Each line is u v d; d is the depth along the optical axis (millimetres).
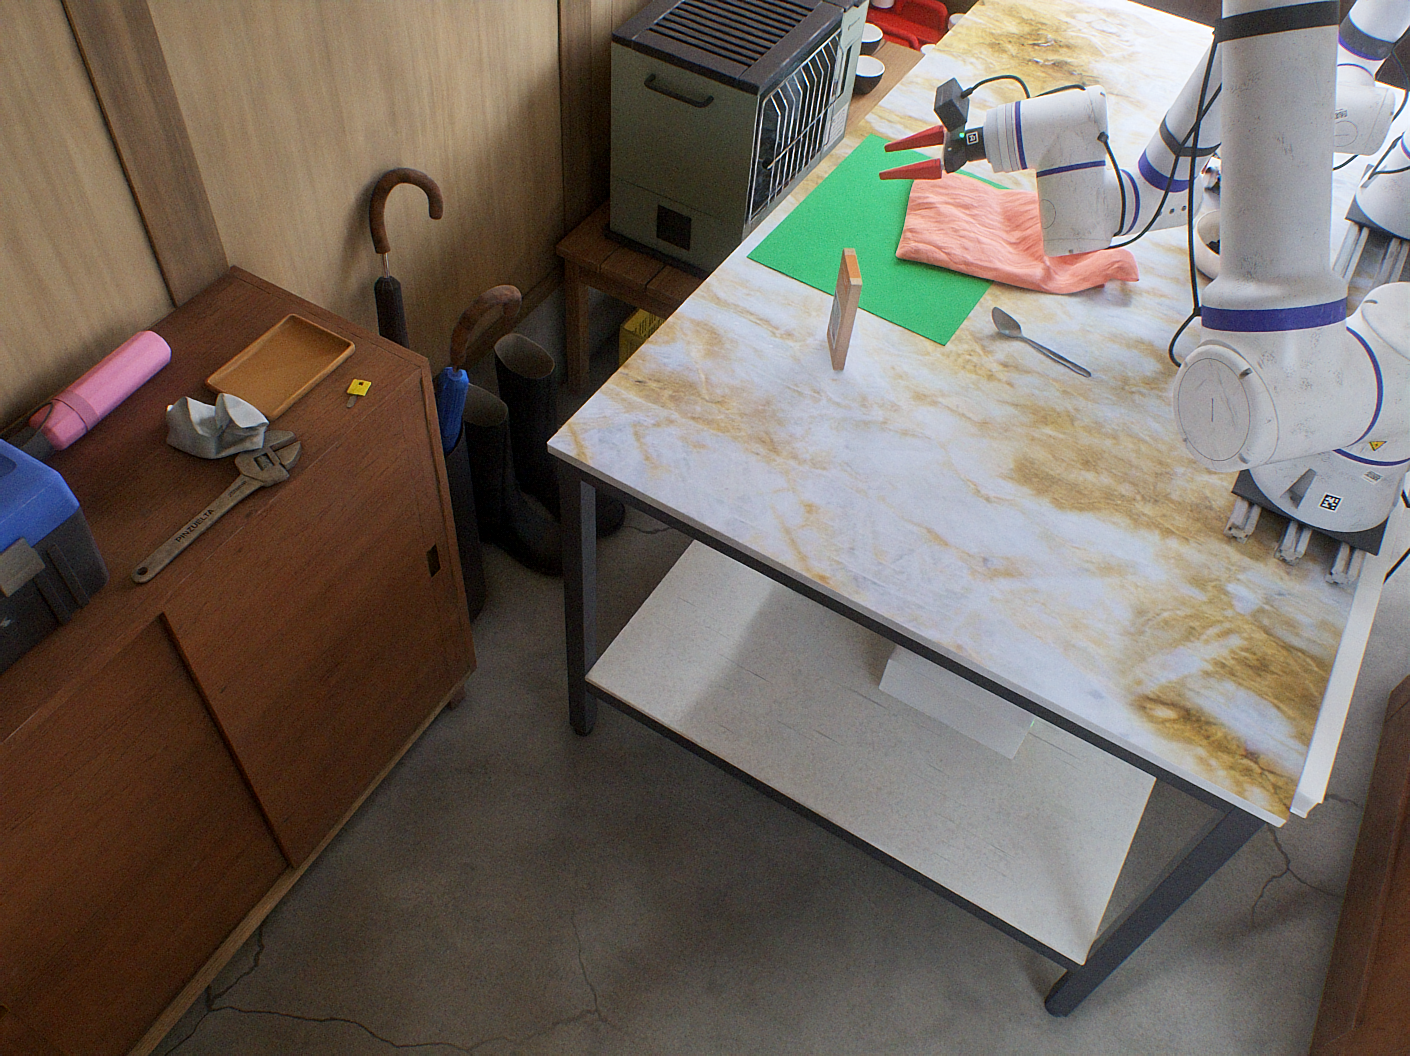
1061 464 1669
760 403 1706
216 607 1440
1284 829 2236
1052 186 1719
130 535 1392
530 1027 1922
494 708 2289
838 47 2325
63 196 1411
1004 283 1918
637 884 2085
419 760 2209
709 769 2236
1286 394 1348
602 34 2322
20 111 1315
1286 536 1570
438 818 2139
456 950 1992
